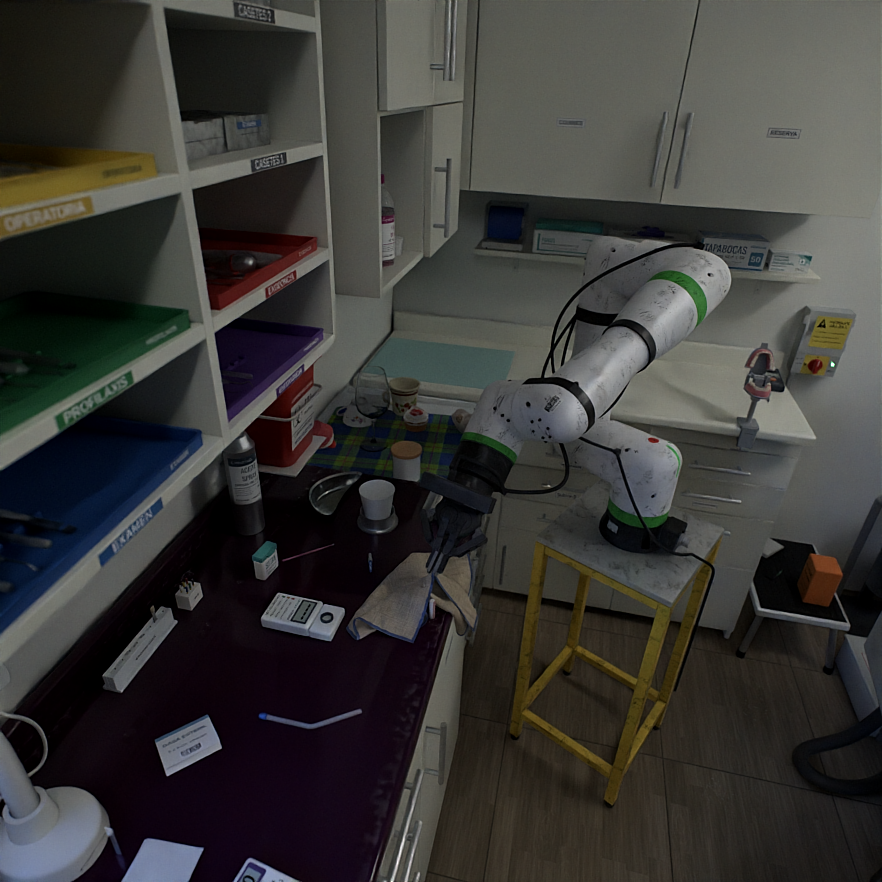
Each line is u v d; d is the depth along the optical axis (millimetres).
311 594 1082
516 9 1523
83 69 546
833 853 1603
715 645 2185
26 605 477
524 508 2114
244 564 1142
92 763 809
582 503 1595
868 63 1427
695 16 1469
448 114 1473
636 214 1979
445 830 1621
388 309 2263
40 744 829
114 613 964
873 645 1647
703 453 1875
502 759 1795
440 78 1356
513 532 2173
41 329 610
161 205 592
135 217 603
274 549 1113
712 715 1943
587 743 1847
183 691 906
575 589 2235
